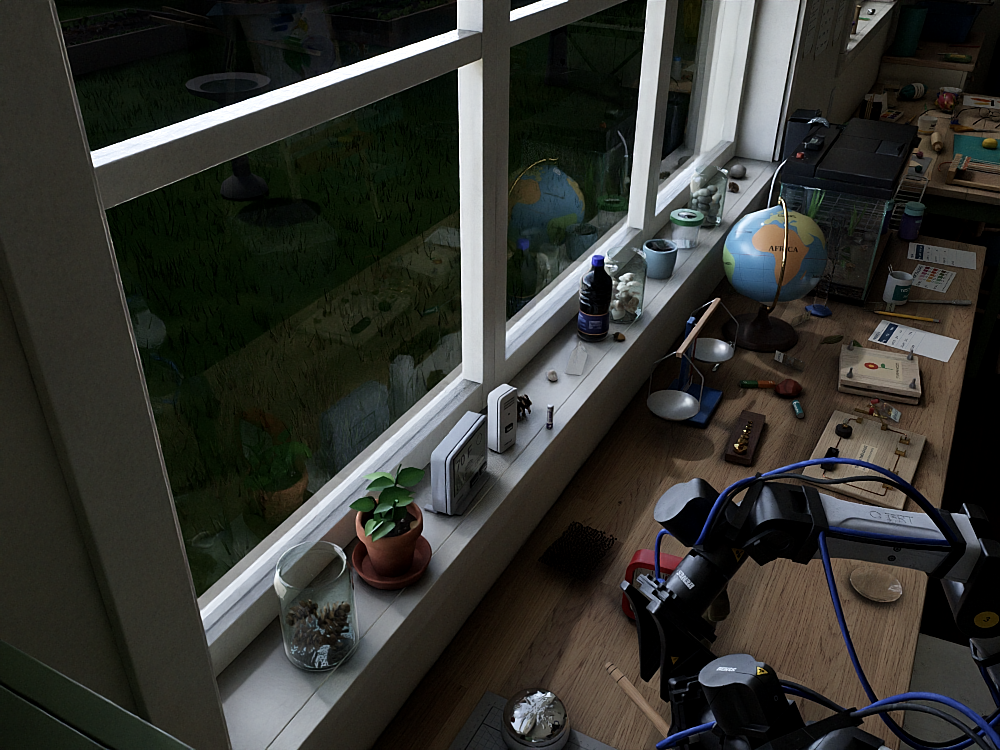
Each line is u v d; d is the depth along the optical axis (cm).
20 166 51.5
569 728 118.2
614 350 167.4
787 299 199.8
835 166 217.6
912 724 127.5
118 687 72.3
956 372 200.3
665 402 177.8
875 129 244.2
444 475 122.8
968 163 326.6
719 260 233.1
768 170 255.0
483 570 138.7
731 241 200.6
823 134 237.9
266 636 108.1
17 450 58.0
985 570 97.0
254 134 85.6
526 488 142.6
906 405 188.8
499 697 124.7
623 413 185.4
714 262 228.4
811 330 216.4
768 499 102.2
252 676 103.1
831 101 332.5
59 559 63.5
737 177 248.4
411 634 117.6
